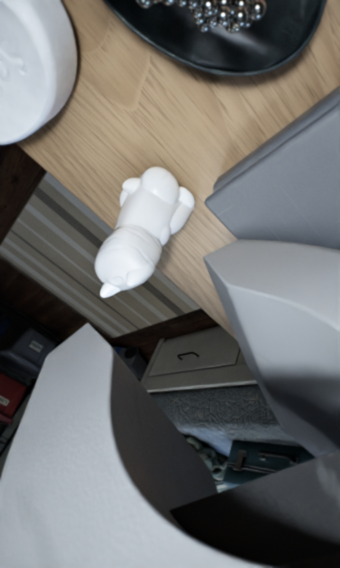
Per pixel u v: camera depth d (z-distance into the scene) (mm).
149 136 188
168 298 1646
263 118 159
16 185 1410
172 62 155
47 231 1576
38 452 58
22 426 67
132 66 162
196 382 1486
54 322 2431
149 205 185
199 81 157
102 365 71
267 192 157
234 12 88
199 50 124
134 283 165
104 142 202
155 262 180
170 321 1823
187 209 206
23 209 1512
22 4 128
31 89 162
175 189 194
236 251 89
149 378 1819
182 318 1755
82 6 150
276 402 103
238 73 125
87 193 240
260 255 80
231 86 154
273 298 63
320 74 138
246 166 164
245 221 174
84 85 179
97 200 242
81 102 187
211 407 1357
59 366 81
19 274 2039
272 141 153
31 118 176
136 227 178
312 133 130
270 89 149
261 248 83
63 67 154
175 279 281
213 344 1576
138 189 192
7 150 1268
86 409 61
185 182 203
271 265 74
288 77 143
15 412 2403
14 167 1331
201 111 167
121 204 208
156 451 71
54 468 53
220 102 161
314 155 136
